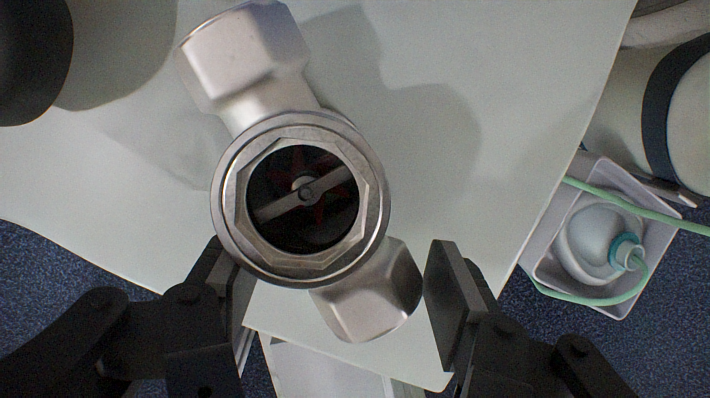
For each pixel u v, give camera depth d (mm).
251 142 91
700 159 262
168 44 139
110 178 149
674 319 1145
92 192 150
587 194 379
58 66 110
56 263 983
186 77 108
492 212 161
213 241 115
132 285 1008
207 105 106
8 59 95
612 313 392
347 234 102
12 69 96
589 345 85
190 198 152
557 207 368
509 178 158
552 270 417
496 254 165
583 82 150
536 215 162
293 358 798
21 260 976
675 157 285
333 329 130
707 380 1201
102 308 76
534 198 160
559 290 370
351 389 824
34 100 108
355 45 143
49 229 152
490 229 162
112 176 149
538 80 149
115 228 154
